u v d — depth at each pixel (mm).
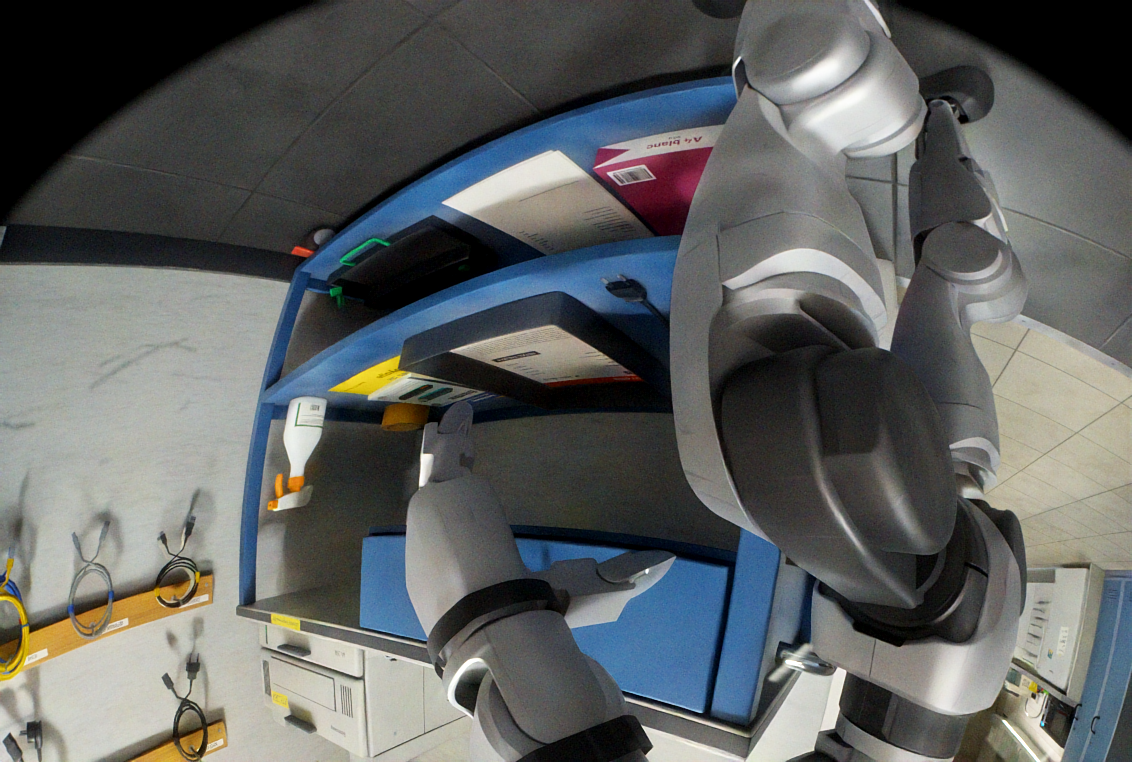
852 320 119
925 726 224
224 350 419
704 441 163
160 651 617
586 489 855
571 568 223
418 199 262
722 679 340
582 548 347
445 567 180
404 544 429
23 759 344
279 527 778
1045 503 1167
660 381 514
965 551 159
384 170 212
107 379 236
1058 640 1960
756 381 132
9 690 293
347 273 429
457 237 378
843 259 94
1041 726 2269
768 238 95
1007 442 879
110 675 516
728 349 147
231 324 390
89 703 482
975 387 193
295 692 717
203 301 298
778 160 66
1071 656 1768
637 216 351
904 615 197
